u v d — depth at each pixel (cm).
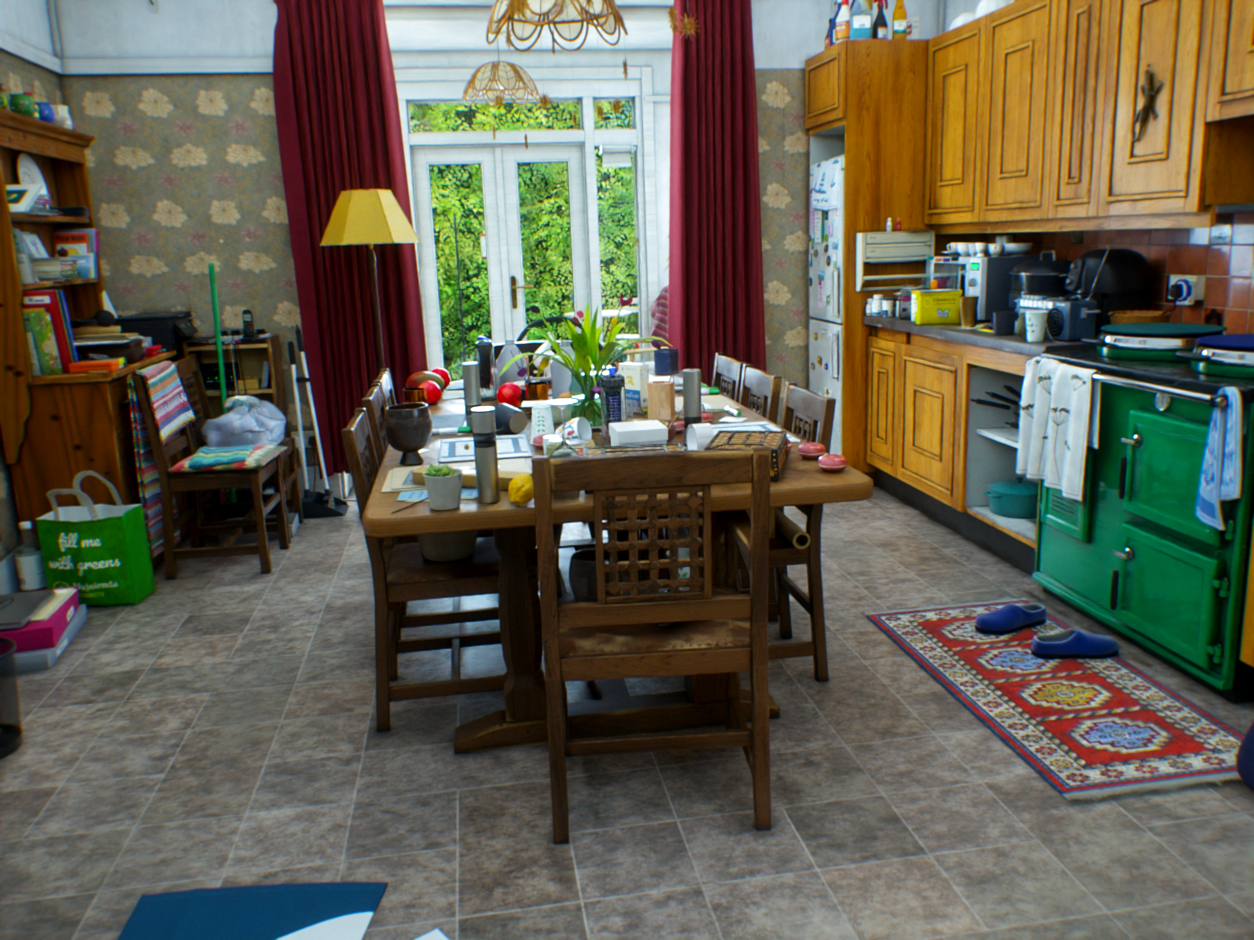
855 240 518.6
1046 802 242.3
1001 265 456.0
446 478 229.6
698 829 236.3
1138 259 390.6
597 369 319.9
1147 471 308.3
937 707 292.4
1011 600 372.5
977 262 457.2
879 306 515.8
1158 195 344.9
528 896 214.2
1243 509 274.9
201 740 288.1
